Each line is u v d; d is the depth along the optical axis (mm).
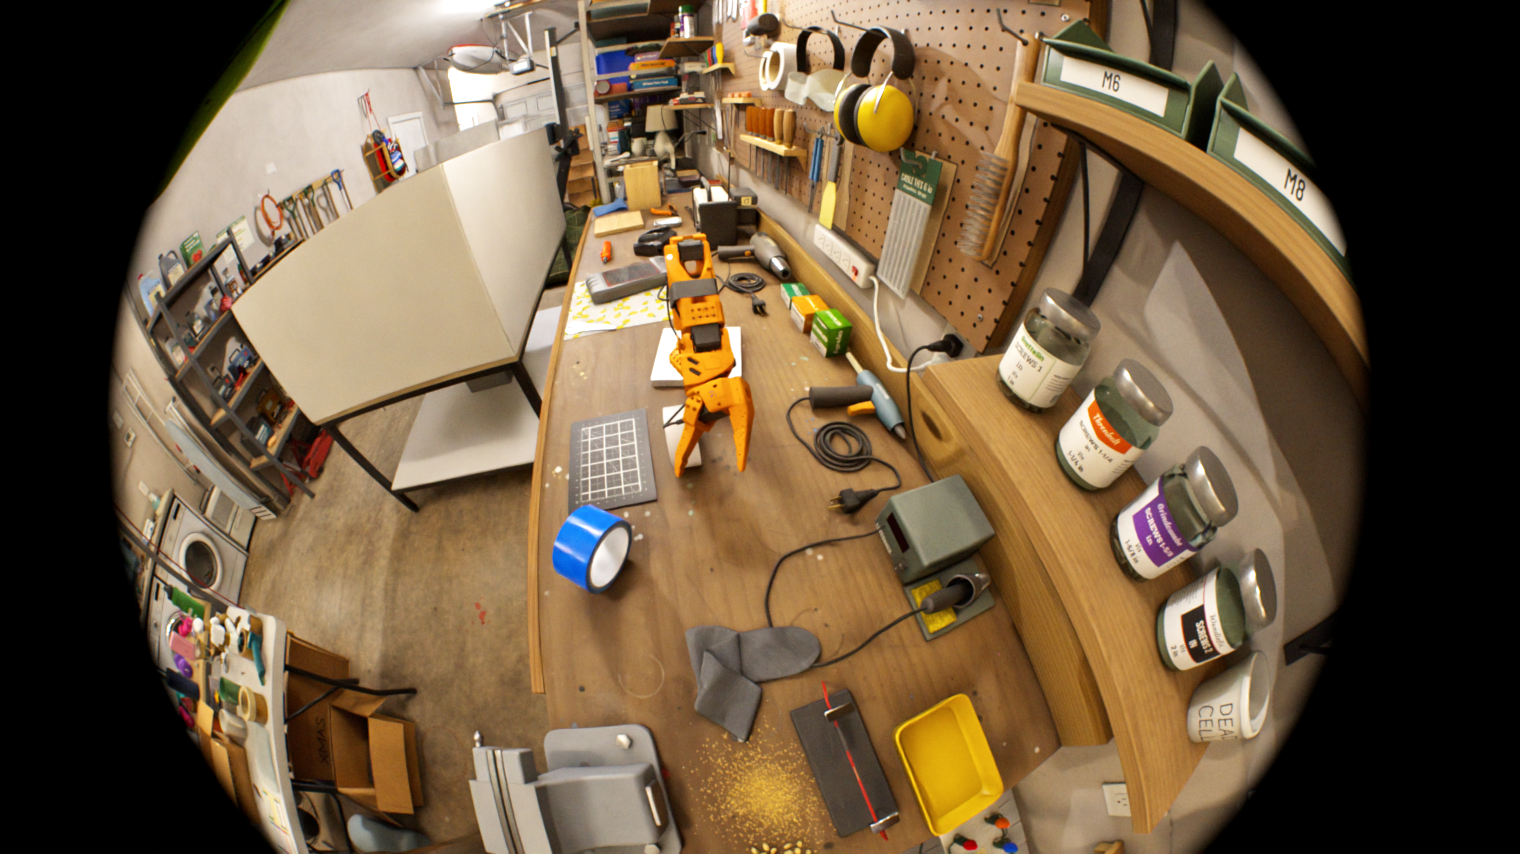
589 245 1116
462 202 637
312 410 770
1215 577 88
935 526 387
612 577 409
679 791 258
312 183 1264
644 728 297
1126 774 72
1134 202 159
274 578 921
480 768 170
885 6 267
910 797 238
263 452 946
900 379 568
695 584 420
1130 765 73
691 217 1265
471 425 1483
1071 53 72
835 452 538
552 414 601
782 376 661
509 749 199
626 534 422
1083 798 175
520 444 1414
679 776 270
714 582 422
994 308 344
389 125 2106
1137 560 150
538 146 1228
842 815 227
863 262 621
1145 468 213
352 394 820
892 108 322
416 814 475
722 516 482
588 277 864
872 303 673
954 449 465
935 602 282
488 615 1133
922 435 536
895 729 287
